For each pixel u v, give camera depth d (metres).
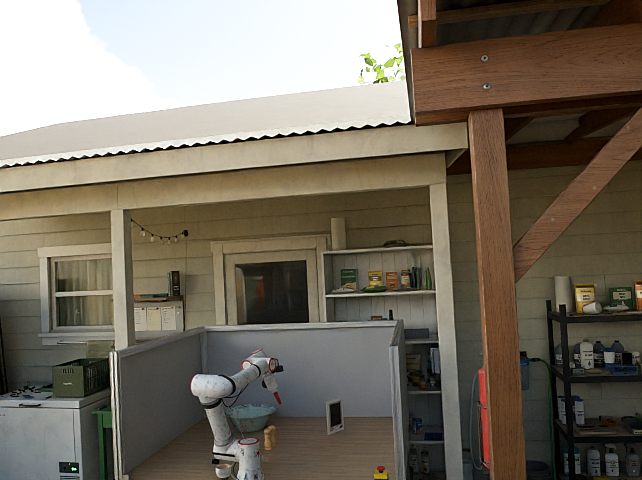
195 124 5.565
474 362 4.322
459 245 4.379
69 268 5.271
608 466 3.988
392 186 2.924
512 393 1.423
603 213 4.165
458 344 4.352
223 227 4.795
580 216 4.199
